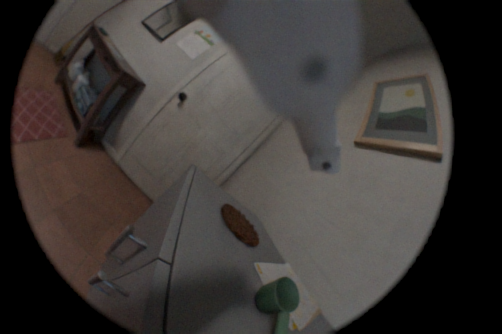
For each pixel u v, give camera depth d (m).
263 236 0.361
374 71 0.497
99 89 0.863
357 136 0.393
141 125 0.987
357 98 0.549
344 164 0.396
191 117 1.077
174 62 1.014
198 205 0.256
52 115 0.355
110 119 0.851
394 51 0.316
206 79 1.075
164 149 1.050
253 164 1.036
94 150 0.765
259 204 0.619
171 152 1.064
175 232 0.141
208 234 0.190
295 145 0.788
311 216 0.356
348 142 0.446
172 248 0.112
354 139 0.400
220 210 0.318
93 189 0.537
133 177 1.002
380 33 0.347
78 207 0.331
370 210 0.193
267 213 0.528
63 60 0.542
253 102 1.167
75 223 0.241
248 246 0.241
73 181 0.397
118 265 0.115
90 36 0.494
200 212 0.237
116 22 0.788
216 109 1.111
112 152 0.939
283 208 0.486
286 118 1.240
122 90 0.932
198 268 0.106
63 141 0.436
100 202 0.528
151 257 0.091
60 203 0.210
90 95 0.655
